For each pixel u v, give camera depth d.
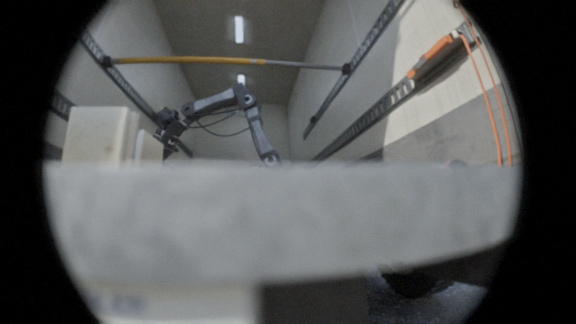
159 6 1.982
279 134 4.117
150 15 1.891
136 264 0.157
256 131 0.787
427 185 0.213
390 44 1.071
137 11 1.627
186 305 0.177
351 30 1.506
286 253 0.177
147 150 0.630
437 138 0.800
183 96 3.183
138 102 1.812
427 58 0.739
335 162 1.859
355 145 1.501
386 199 0.202
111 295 0.168
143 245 0.161
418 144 0.906
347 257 0.184
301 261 0.177
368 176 0.204
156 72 2.181
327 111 2.050
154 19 1.994
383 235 0.193
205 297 0.182
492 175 0.232
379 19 1.134
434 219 0.205
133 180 0.171
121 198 0.166
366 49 1.294
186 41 2.529
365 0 1.277
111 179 0.168
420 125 0.895
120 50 1.471
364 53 1.329
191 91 3.620
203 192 0.178
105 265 0.152
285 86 3.653
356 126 1.484
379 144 1.213
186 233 0.169
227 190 0.182
